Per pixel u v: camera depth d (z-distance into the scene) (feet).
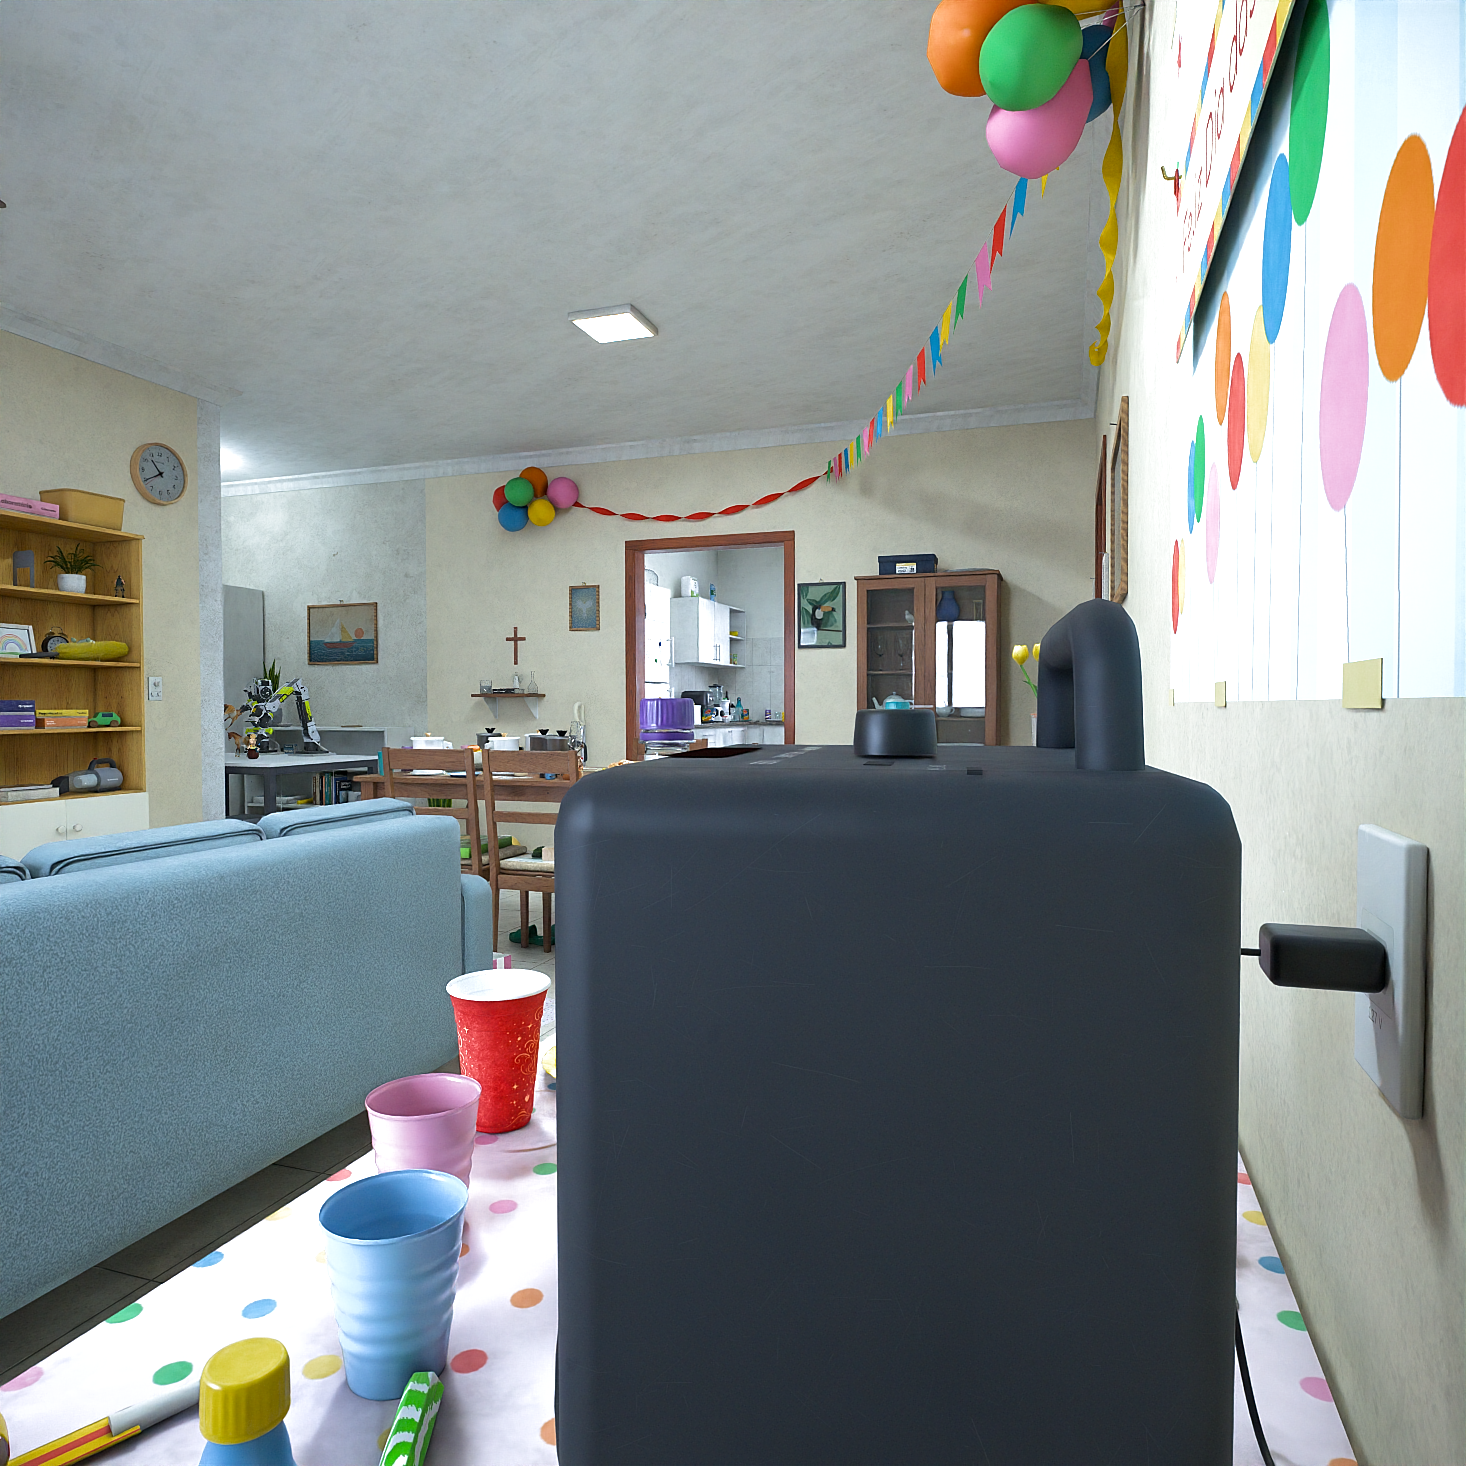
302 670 24.214
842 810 0.843
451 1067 9.582
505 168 10.248
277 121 9.390
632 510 21.267
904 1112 0.829
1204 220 3.139
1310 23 2.007
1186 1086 0.781
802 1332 0.853
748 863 0.854
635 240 11.858
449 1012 8.410
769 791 0.866
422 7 7.860
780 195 10.816
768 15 7.972
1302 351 2.082
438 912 8.249
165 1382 1.560
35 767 14.197
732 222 11.422
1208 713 3.490
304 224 11.416
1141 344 6.774
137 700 14.803
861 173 10.368
